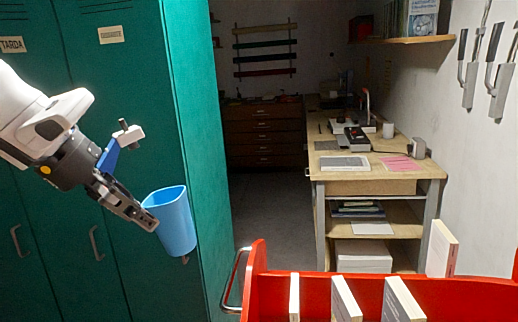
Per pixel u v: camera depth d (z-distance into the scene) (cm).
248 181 388.8
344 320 67.6
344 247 196.0
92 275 112.0
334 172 162.4
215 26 428.9
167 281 107.5
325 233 179.0
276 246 256.6
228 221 141.7
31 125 34.8
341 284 71.9
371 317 84.0
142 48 82.8
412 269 194.4
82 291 115.4
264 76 440.8
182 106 91.0
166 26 81.6
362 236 175.0
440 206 162.2
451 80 146.2
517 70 103.7
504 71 105.2
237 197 348.3
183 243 50.2
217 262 122.7
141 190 97.1
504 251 111.5
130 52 83.7
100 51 84.8
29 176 101.9
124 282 110.6
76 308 119.0
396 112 237.3
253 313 78.3
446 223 155.2
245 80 446.4
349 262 185.3
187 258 101.8
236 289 154.5
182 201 49.2
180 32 90.9
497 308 77.5
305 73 431.5
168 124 88.7
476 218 127.4
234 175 411.5
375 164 168.5
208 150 114.5
